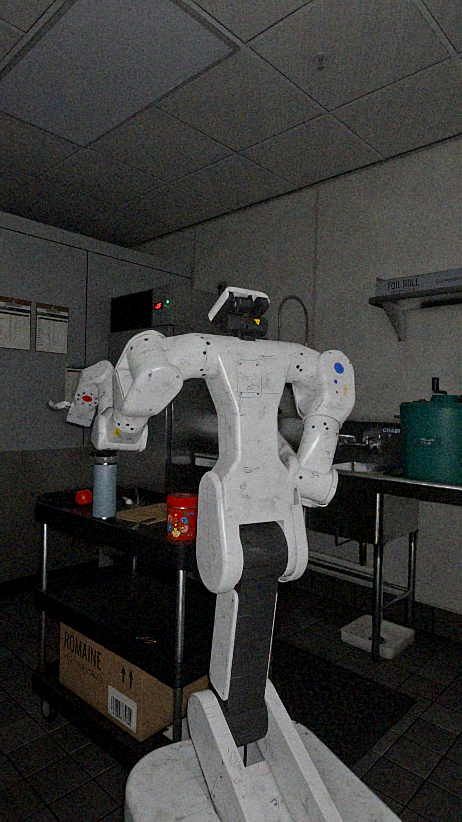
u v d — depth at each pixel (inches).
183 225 165.66
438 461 89.51
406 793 63.85
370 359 120.53
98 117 102.57
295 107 98.46
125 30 78.29
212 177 129.92
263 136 109.40
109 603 72.56
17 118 103.57
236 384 43.92
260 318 47.50
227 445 45.01
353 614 118.56
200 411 131.01
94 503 67.76
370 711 79.99
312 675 90.23
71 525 68.25
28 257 125.45
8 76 90.24
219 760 41.89
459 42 79.86
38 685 73.91
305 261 133.87
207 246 160.15
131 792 43.95
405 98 94.66
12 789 62.82
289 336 137.32
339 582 125.49
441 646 103.67
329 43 80.84
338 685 87.91
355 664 95.48
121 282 145.57
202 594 76.89
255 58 84.67
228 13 75.18
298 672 91.52
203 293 130.62
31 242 125.90
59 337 131.72
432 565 109.84
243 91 93.84
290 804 43.18
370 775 66.80
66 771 66.09
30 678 87.85
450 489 84.21
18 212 157.94
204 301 130.96
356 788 44.94
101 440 48.56
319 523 104.27
